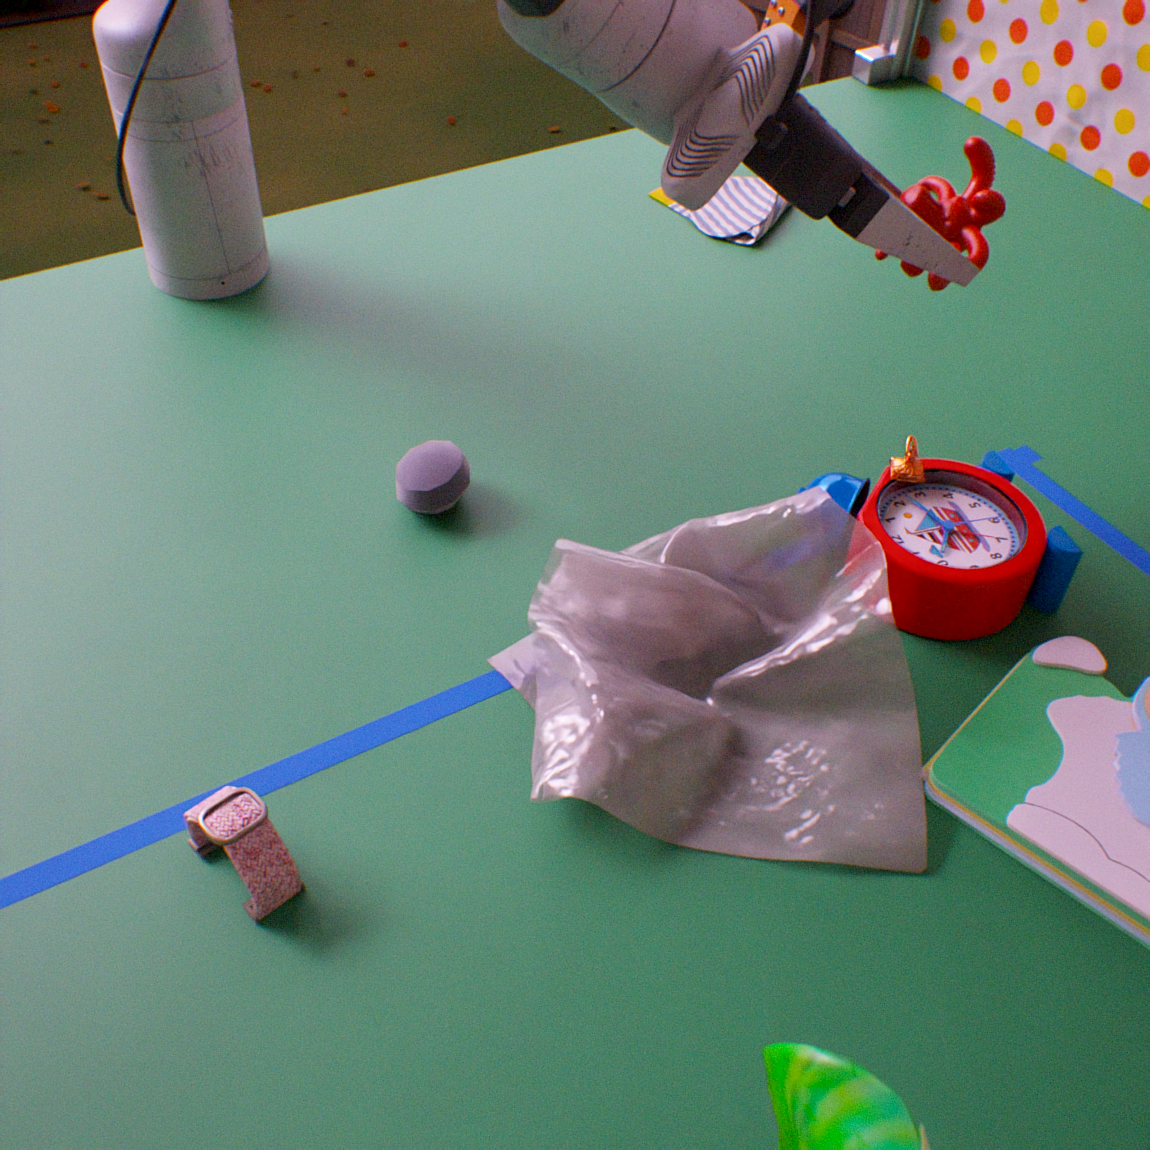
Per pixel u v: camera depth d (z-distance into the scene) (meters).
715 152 0.570
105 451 0.822
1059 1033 0.558
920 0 1.238
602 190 1.099
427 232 1.037
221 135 0.877
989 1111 0.532
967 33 1.216
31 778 0.637
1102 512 0.813
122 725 0.663
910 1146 0.267
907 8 1.234
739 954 0.580
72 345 0.906
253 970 0.566
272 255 1.003
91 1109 0.520
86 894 0.591
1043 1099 0.537
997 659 0.718
